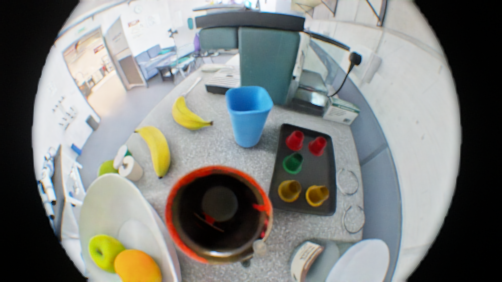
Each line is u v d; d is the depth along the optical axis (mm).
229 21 166
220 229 136
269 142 244
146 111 1682
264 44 190
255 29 172
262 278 99
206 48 223
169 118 285
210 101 324
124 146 195
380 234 79
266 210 103
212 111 298
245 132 187
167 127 266
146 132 211
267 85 262
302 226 148
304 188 184
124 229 113
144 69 2021
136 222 129
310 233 140
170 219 82
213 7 145
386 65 125
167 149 203
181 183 95
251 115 154
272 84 256
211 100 326
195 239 92
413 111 72
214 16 160
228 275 102
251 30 174
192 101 326
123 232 108
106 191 114
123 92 2287
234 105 206
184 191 105
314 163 212
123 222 120
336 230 135
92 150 1130
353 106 241
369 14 113
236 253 86
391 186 102
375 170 155
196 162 215
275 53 199
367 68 170
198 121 234
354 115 251
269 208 100
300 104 274
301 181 192
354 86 270
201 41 209
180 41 3219
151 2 1441
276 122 278
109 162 147
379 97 164
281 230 147
